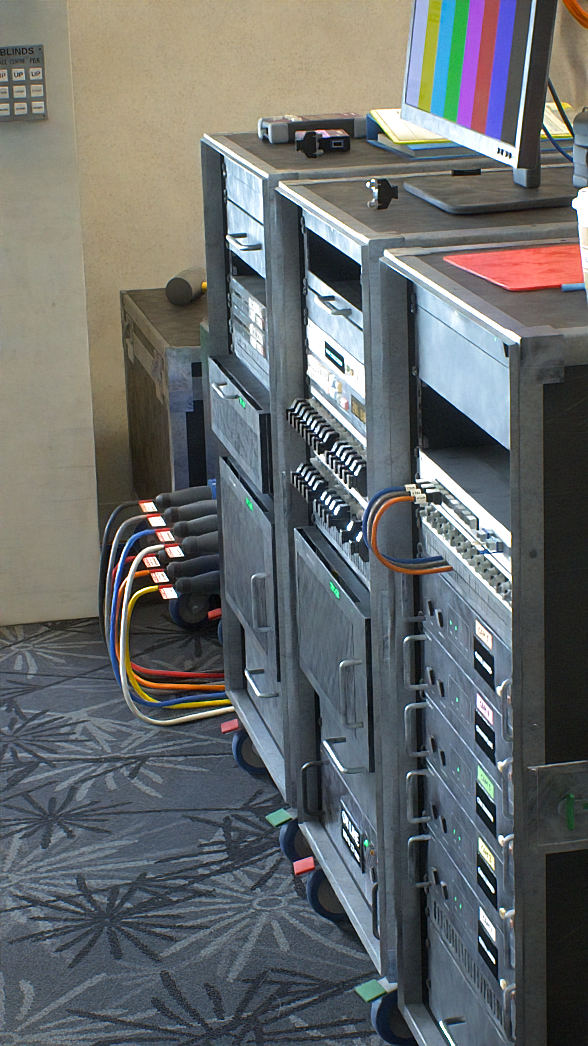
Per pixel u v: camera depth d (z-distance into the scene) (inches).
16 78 189.65
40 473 199.26
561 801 98.09
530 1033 100.86
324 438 128.52
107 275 217.98
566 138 144.73
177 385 190.86
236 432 152.56
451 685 111.64
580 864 99.27
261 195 146.64
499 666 103.23
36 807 164.18
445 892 116.00
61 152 192.51
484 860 108.62
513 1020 106.65
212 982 138.35
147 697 181.25
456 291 102.13
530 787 97.64
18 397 197.14
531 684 96.52
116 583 176.83
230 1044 131.22
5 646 197.06
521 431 93.49
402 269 108.99
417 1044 130.50
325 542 136.07
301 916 146.32
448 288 102.85
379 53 217.81
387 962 126.16
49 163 192.54
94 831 159.88
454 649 110.49
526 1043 100.95
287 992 136.85
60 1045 131.78
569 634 96.35
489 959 109.22
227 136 156.88
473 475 108.80
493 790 106.06
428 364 110.70
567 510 94.88
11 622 202.20
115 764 171.26
